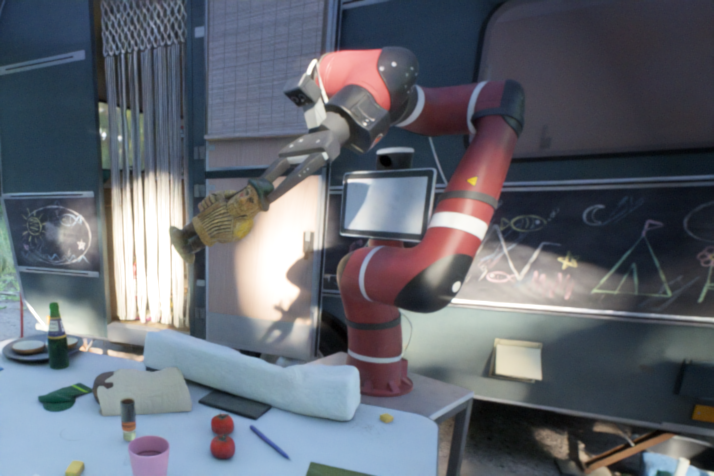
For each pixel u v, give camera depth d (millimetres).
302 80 692
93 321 2783
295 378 1019
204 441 920
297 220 1990
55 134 2576
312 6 1753
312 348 2123
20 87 2609
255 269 2145
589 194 1590
